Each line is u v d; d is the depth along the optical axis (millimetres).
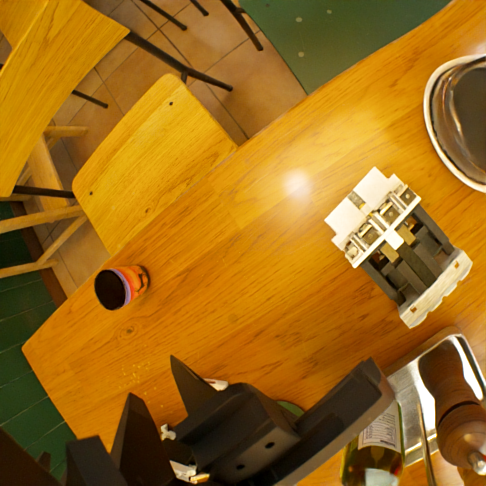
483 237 286
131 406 164
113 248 797
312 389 374
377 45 532
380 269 270
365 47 542
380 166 315
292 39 586
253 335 388
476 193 283
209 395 125
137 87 1216
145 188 743
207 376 417
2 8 842
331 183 334
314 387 373
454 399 217
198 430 98
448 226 300
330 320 356
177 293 412
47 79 489
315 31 567
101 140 1305
